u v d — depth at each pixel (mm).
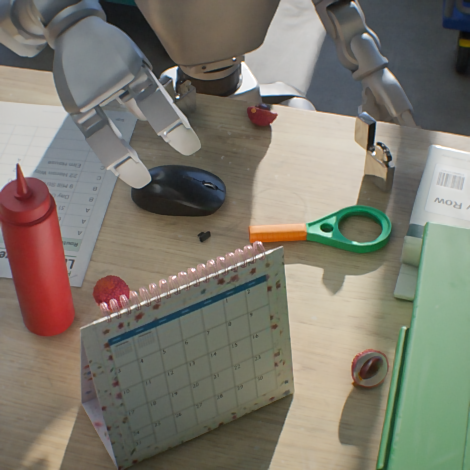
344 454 879
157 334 802
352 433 895
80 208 1090
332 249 1050
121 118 1195
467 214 1027
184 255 1044
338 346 963
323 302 1001
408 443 635
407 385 667
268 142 1167
